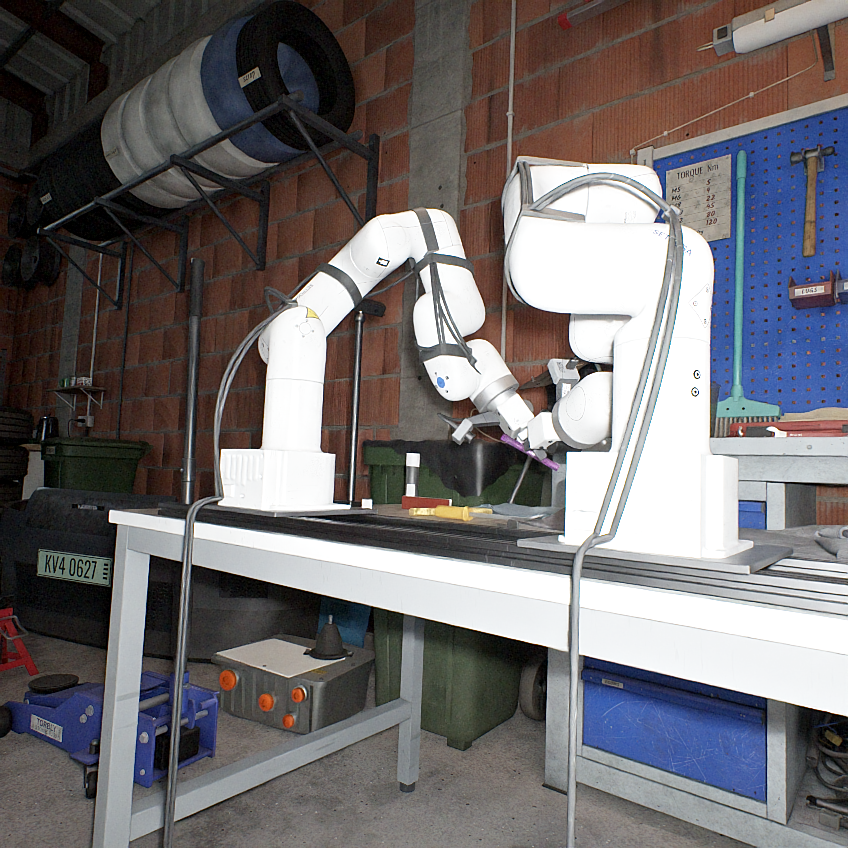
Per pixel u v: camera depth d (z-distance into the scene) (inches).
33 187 222.62
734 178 80.06
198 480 154.48
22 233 230.12
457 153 110.48
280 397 32.37
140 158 136.70
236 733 70.52
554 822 54.85
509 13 107.00
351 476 53.72
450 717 68.63
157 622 96.59
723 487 17.98
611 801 58.85
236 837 50.74
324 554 26.28
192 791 41.49
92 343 199.36
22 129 251.51
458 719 68.20
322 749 50.45
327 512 31.03
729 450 52.63
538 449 37.19
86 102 217.05
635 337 20.39
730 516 18.68
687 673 17.10
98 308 198.60
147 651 95.95
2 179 242.27
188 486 61.35
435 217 36.64
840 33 75.55
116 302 187.51
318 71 126.79
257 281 146.14
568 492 19.73
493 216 105.44
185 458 61.51
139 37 206.32
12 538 111.04
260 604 95.87
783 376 74.65
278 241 142.43
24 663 86.11
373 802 56.97
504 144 105.43
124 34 213.29
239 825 52.46
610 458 18.99
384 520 31.79
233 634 94.98
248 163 130.16
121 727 37.87
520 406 36.61
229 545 31.40
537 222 21.27
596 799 59.11
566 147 97.83
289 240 139.94
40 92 249.87
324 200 133.53
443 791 59.45
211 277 158.87
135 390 178.74
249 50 108.90
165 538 35.45
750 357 77.09
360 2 131.64
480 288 105.82
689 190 83.36
